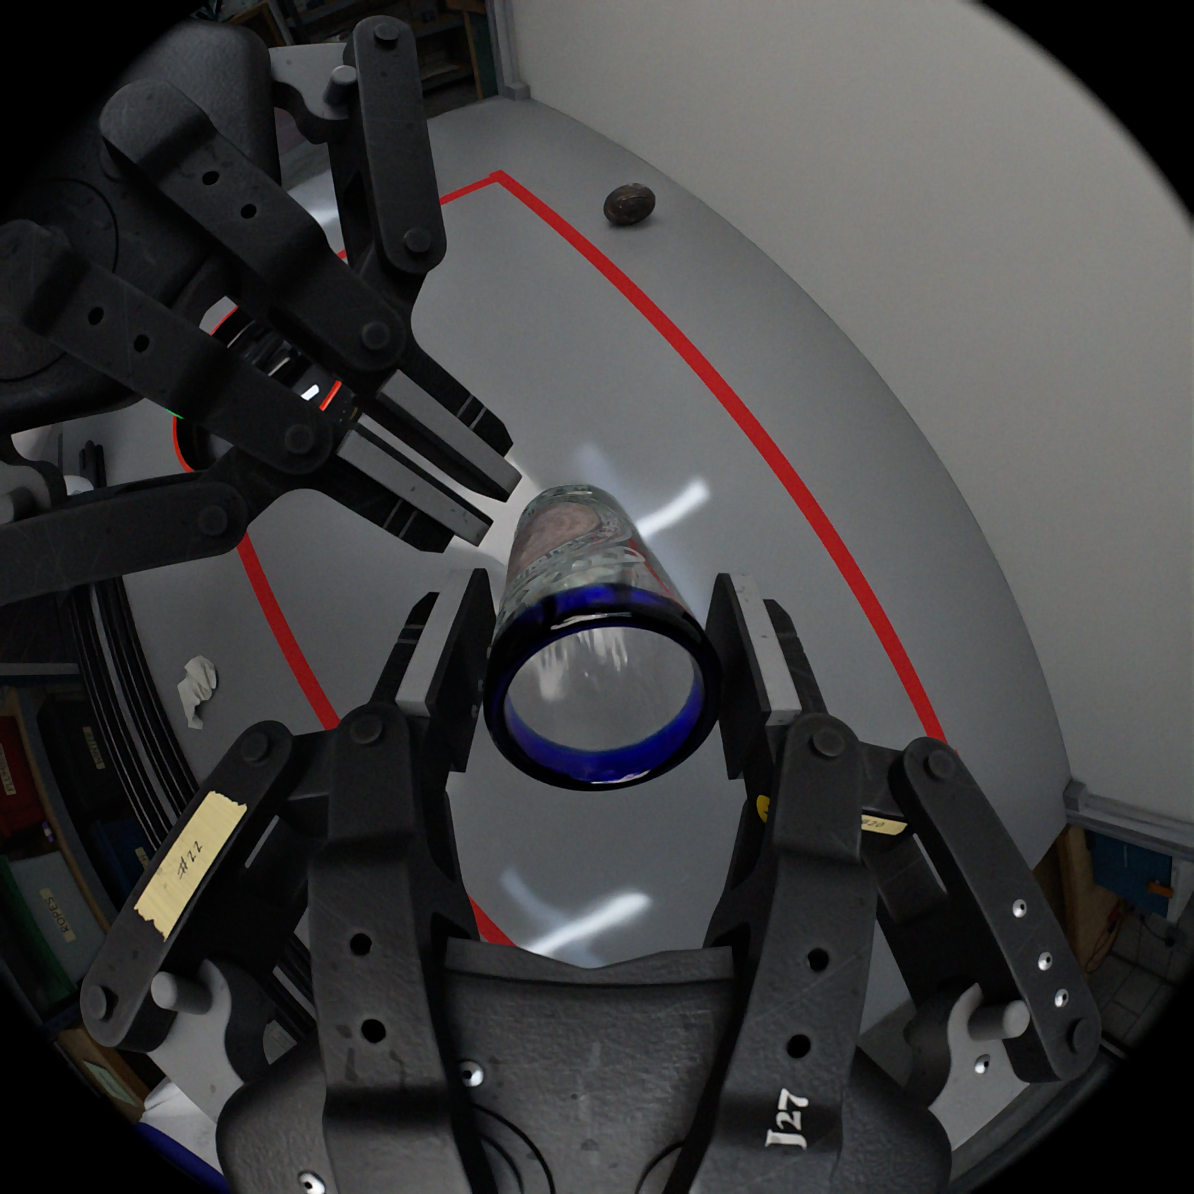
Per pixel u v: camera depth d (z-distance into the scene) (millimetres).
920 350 412
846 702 457
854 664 462
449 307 500
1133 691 295
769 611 85
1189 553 179
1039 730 454
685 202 529
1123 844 516
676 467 481
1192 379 115
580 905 431
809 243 440
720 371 495
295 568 464
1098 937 617
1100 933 618
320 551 466
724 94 328
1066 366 244
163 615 454
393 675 71
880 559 475
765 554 472
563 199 526
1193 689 196
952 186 224
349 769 52
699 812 444
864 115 232
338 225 523
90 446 443
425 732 63
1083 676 382
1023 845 435
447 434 78
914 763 51
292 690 449
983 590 474
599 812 443
